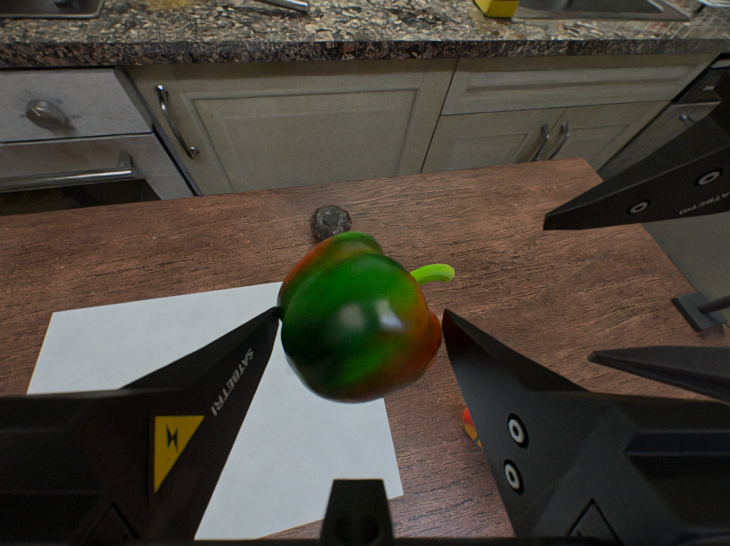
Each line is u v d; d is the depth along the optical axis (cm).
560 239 52.6
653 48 64.0
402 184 55.2
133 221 45.0
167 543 5.0
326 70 54.1
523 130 81.5
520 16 59.5
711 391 8.5
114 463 5.2
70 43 39.1
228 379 8.7
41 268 39.8
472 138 80.2
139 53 41.9
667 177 10.1
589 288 47.9
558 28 59.3
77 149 51.1
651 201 11.1
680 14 71.2
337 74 55.2
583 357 41.8
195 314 38.9
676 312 47.4
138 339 36.6
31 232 42.2
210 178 68.5
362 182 54.3
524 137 85.0
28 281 38.7
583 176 62.2
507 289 46.1
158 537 6.4
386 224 50.0
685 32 66.1
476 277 46.6
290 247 45.7
